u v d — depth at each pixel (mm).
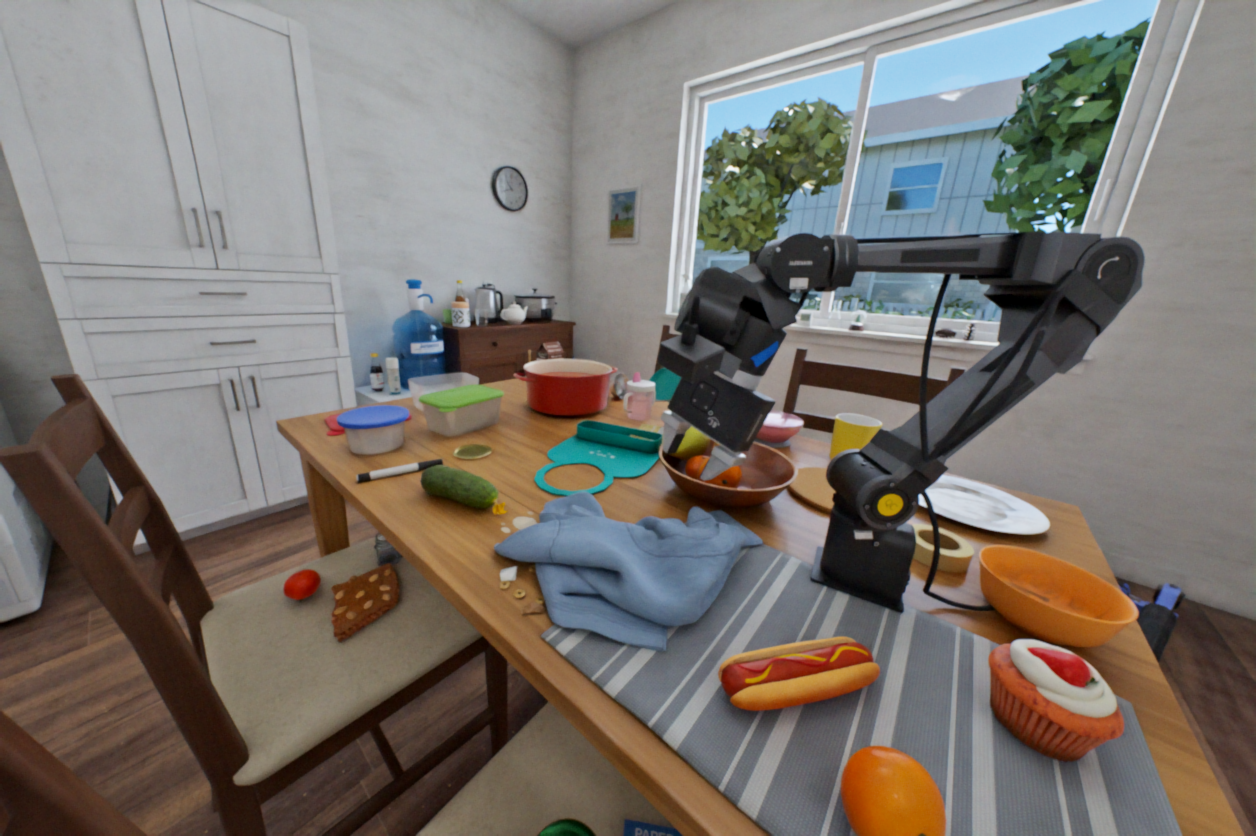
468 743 1000
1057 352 406
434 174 2469
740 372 426
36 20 1161
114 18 1257
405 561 917
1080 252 370
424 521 596
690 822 281
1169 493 1592
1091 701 304
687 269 2888
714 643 411
